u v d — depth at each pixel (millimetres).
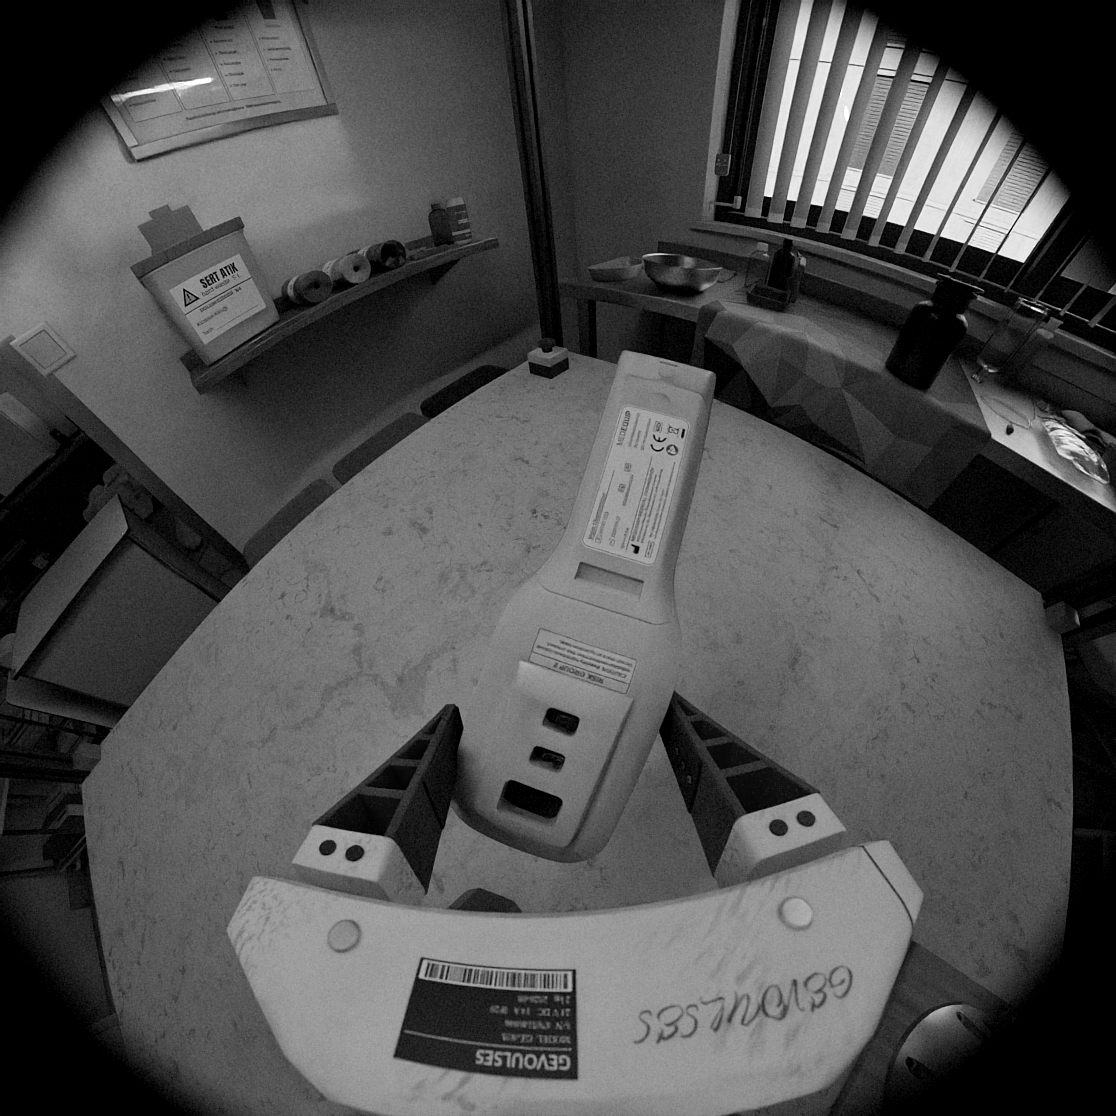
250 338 503
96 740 1063
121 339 384
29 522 1290
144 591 577
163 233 312
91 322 326
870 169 436
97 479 1844
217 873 267
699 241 875
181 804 313
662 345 1257
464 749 115
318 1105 133
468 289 993
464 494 559
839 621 374
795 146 510
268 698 401
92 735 965
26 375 277
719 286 725
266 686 411
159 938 210
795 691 340
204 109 253
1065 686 239
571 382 721
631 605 114
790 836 53
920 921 172
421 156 581
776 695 342
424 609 453
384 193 598
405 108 466
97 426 420
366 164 516
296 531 571
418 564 494
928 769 252
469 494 558
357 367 892
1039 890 143
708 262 666
